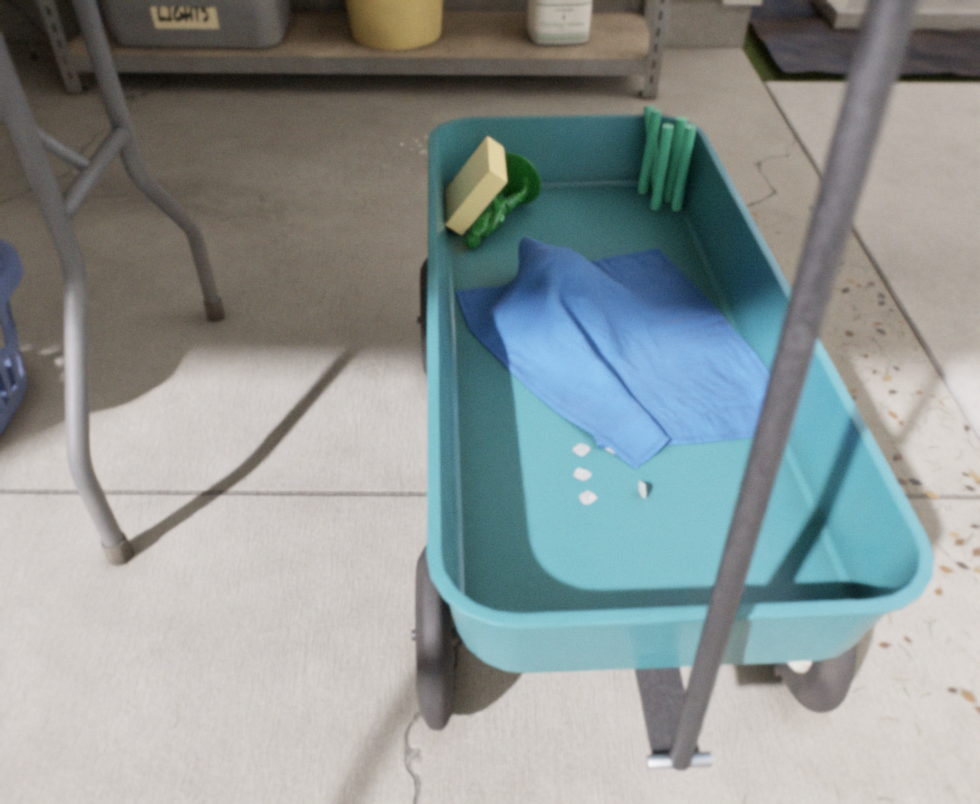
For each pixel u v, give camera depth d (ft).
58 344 4.557
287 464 3.913
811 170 6.093
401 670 3.142
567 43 6.969
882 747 2.937
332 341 4.592
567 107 6.871
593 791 2.819
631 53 6.869
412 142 6.383
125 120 3.455
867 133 1.136
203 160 6.144
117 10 6.645
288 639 3.236
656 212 4.023
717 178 3.643
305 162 6.132
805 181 5.970
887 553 2.278
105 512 3.293
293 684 3.098
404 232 5.428
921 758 2.909
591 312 3.186
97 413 4.159
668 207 4.059
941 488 3.831
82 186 3.108
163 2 6.600
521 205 4.064
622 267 3.666
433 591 2.662
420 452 3.976
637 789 2.825
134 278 5.024
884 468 2.343
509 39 7.086
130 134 3.499
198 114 6.725
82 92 6.970
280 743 2.933
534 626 1.967
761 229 5.485
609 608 2.390
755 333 3.178
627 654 2.172
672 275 3.623
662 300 3.487
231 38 6.802
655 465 2.801
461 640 3.237
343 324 4.705
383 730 2.971
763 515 1.605
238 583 3.424
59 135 6.430
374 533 3.618
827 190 1.201
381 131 6.519
